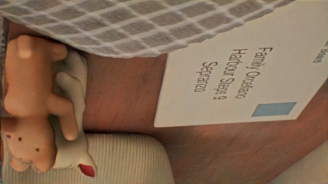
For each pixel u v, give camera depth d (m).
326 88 0.548
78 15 0.241
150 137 0.612
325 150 0.703
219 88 0.520
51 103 0.416
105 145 0.596
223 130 0.629
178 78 0.495
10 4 0.230
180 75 0.490
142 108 0.558
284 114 0.589
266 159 0.736
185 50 0.451
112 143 0.597
